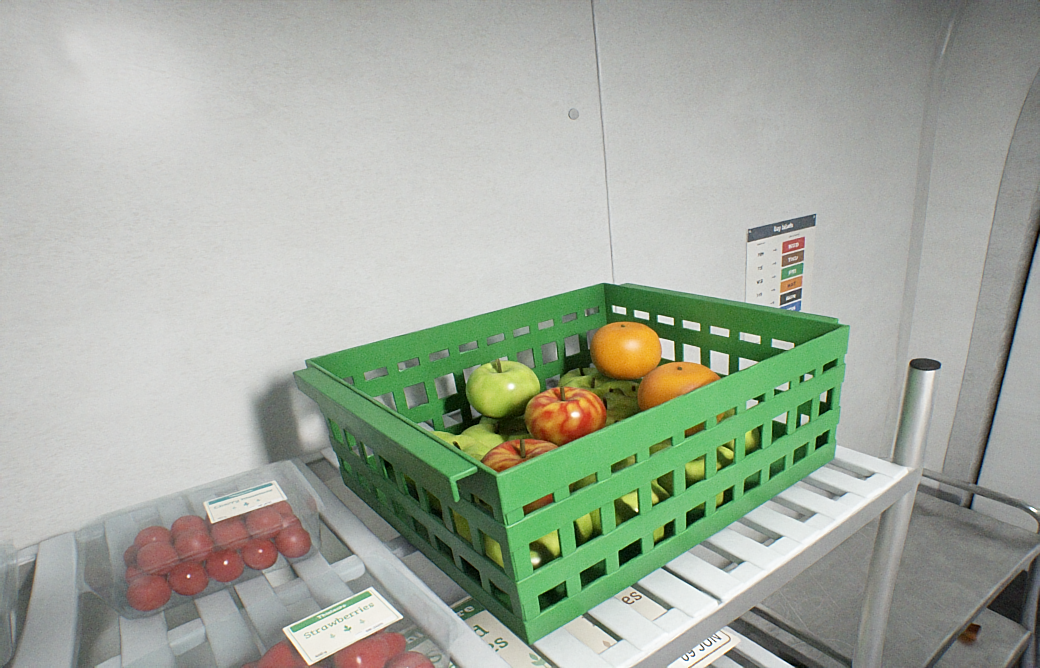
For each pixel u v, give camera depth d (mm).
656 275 1020
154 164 581
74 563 544
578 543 473
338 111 664
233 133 612
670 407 430
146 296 611
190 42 567
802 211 1201
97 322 592
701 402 450
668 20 879
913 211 1467
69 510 625
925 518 1426
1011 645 1421
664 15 873
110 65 540
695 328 1119
